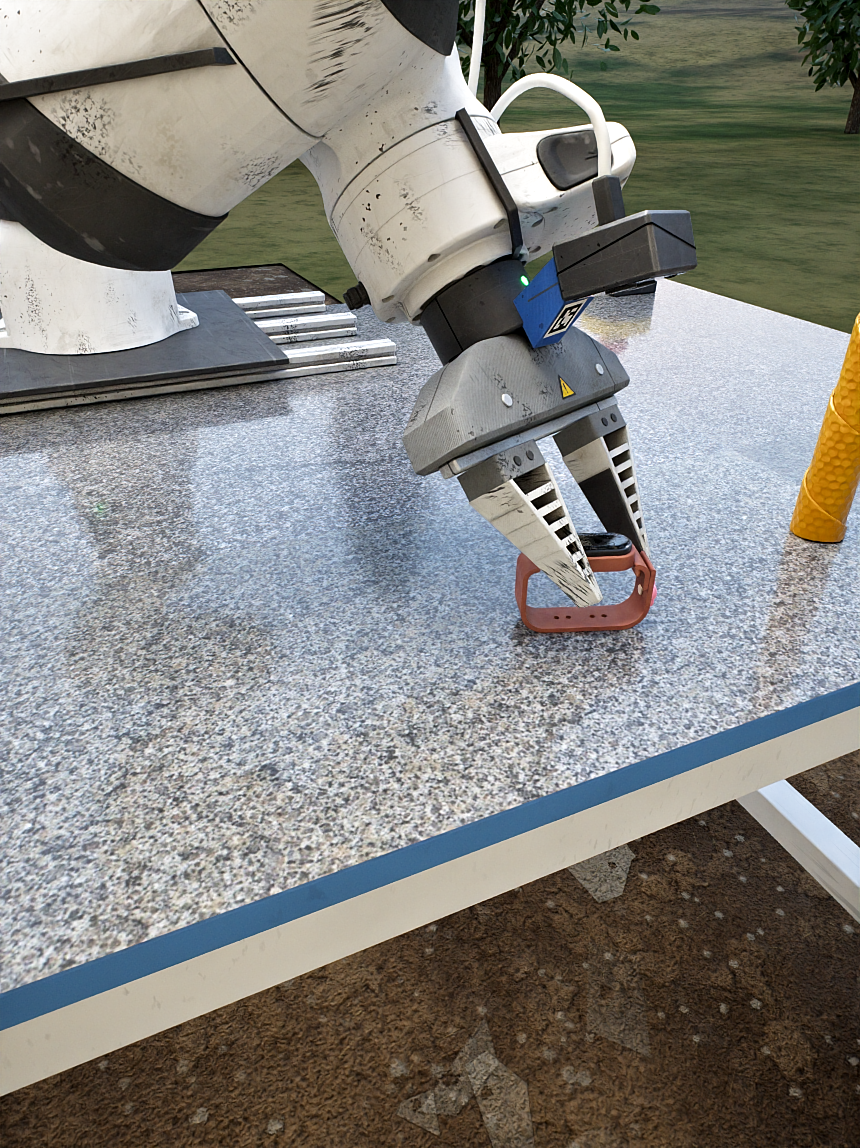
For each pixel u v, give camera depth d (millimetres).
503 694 340
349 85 272
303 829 278
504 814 287
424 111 316
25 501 497
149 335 706
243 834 276
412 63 290
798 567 431
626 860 1236
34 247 646
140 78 253
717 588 413
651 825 355
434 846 279
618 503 379
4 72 259
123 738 317
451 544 452
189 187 284
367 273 343
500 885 327
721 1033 1010
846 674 353
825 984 1066
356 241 339
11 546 449
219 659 360
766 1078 964
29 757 307
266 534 462
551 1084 957
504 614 392
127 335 691
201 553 442
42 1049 261
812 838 984
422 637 375
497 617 390
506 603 400
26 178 269
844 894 948
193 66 247
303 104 270
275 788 294
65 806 286
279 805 287
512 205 318
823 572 427
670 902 1172
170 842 273
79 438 587
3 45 258
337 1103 939
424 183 317
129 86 254
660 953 1103
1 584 414
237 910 252
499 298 336
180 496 504
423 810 285
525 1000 1046
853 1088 955
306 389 684
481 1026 1016
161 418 623
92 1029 266
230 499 501
